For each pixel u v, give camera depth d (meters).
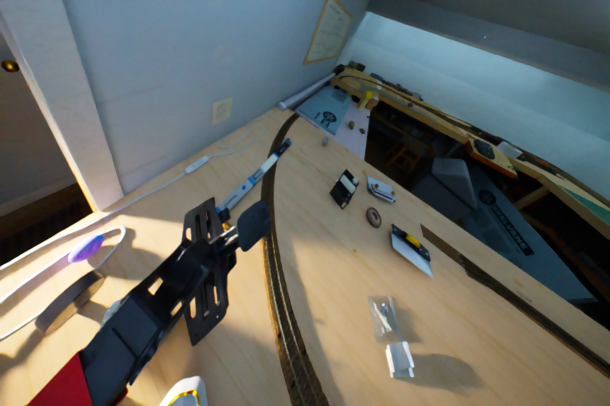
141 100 0.292
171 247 0.310
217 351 0.239
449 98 2.250
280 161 0.571
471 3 1.178
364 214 0.509
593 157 1.657
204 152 0.500
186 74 0.342
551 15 0.939
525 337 0.383
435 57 2.240
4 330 0.203
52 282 0.240
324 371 0.255
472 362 0.319
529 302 0.455
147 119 0.317
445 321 0.357
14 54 0.211
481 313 0.393
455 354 0.320
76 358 0.106
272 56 0.602
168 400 0.182
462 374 0.301
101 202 0.311
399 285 0.384
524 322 0.409
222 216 0.265
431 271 0.413
